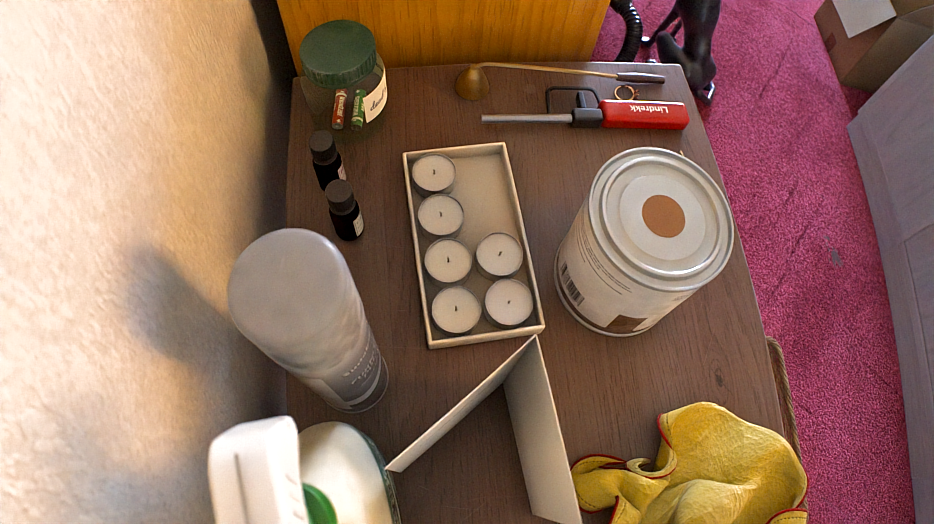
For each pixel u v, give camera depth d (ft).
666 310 1.290
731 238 1.176
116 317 0.746
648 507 1.287
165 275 0.943
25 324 0.517
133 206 0.825
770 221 3.896
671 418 1.339
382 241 1.554
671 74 1.831
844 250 3.848
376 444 1.291
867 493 3.162
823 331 3.595
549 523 1.305
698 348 1.480
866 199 4.045
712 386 1.443
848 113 4.390
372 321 1.472
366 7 1.593
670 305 1.244
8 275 0.492
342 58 1.389
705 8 3.589
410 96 1.735
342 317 0.765
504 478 1.342
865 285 3.748
